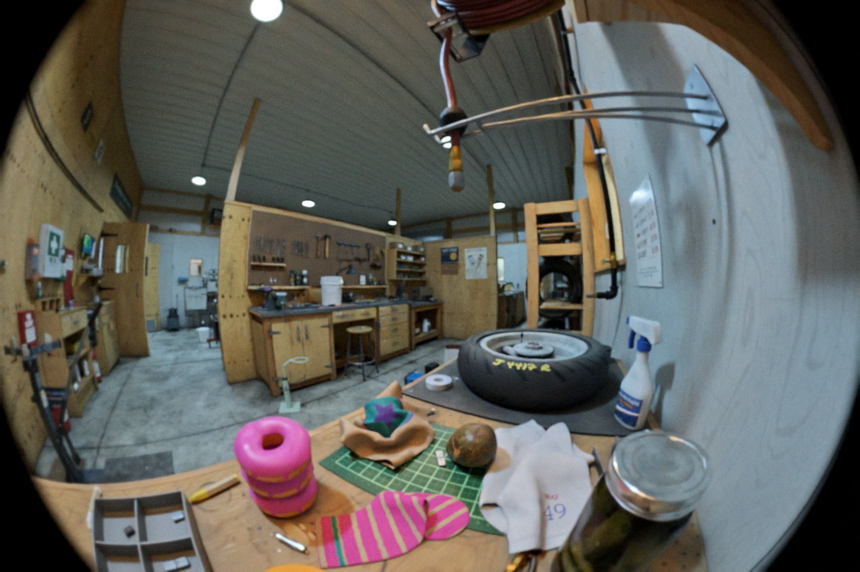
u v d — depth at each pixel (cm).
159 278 322.1
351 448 31.1
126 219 196.9
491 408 47.6
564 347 66.1
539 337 75.9
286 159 366.4
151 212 296.0
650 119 15.8
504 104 252.1
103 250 113.9
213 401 144.7
